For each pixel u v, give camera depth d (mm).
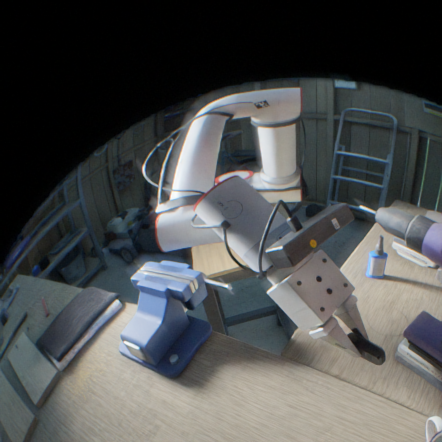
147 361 540
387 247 716
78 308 614
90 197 1724
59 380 552
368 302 620
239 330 1746
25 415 492
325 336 436
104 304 606
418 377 541
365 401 520
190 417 509
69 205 1345
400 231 366
